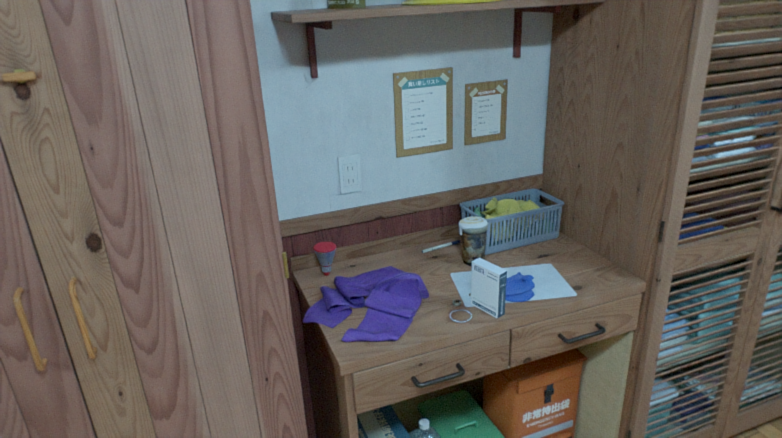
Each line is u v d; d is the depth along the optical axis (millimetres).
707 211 1797
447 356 1422
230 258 1176
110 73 975
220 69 1037
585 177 1771
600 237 1757
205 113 1056
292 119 1610
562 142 1847
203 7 991
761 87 1477
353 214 1768
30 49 921
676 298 1959
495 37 1751
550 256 1774
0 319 1051
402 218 1850
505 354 1495
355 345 1381
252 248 1183
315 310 1535
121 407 1202
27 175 983
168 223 1101
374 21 1597
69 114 976
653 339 1664
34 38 917
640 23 1459
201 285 1171
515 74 1823
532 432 1923
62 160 995
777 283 2010
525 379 1803
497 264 1741
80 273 1074
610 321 1602
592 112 1688
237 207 1141
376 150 1739
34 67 931
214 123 1067
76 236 1048
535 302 1527
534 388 1834
